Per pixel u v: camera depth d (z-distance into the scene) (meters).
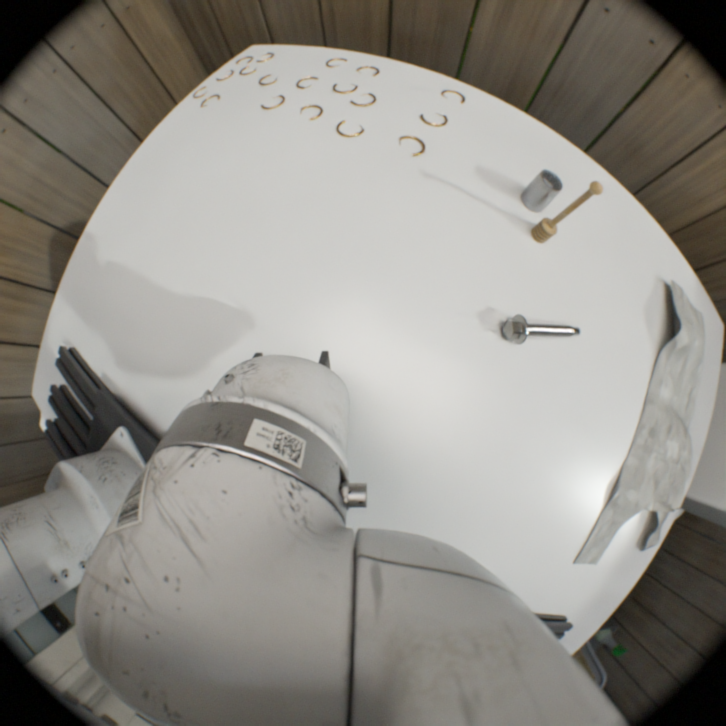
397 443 0.247
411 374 0.249
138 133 0.421
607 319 0.247
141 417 0.252
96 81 0.189
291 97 0.266
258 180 0.260
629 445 0.240
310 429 0.093
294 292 0.254
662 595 0.475
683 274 0.246
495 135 0.258
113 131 0.345
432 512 0.243
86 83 0.170
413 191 0.256
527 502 0.241
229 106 0.268
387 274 0.253
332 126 0.262
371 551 0.057
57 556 0.080
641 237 0.250
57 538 0.089
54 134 0.191
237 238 0.257
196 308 0.255
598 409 0.243
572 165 0.255
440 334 0.250
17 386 0.352
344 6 0.229
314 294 0.253
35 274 0.338
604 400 0.243
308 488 0.076
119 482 0.169
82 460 0.156
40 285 0.366
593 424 0.243
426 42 0.284
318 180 0.258
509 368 0.247
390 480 0.245
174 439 0.073
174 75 0.372
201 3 0.177
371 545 0.059
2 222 0.178
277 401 0.108
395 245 0.254
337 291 0.253
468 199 0.255
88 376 0.243
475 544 0.241
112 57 0.169
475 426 0.246
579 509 0.239
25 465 0.386
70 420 0.224
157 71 0.316
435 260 0.252
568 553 0.236
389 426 0.247
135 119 0.380
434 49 0.295
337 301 0.253
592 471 0.240
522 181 0.255
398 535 0.067
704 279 0.335
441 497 0.244
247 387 0.114
